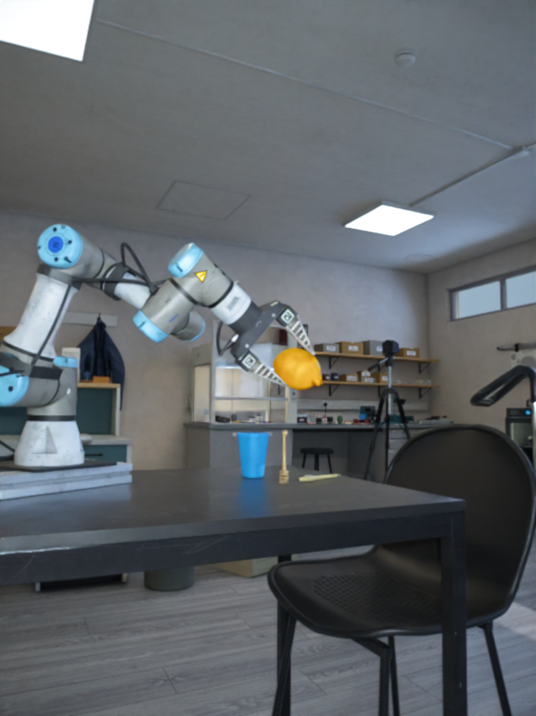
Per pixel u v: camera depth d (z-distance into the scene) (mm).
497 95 2872
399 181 3979
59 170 3842
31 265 4651
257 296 5557
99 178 3975
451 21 2327
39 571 631
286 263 5740
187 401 5103
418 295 6481
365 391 6022
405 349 6069
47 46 2465
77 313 4762
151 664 1852
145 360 5002
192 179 3984
